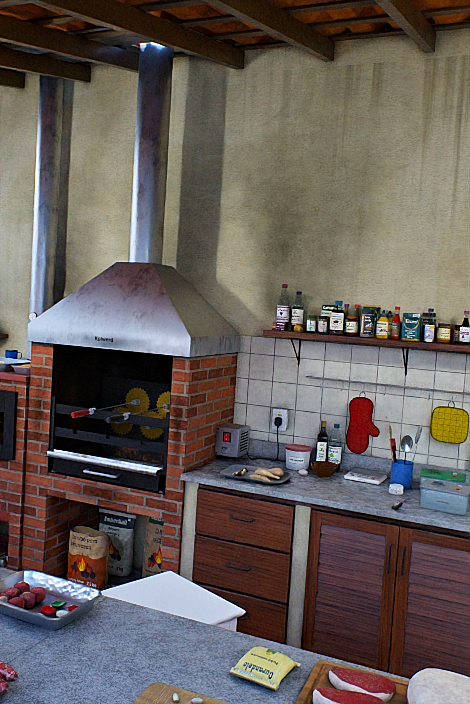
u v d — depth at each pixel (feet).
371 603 9.966
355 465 11.986
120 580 13.114
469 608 9.437
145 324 11.352
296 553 10.479
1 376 12.501
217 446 12.237
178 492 11.206
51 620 5.606
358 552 10.051
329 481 11.234
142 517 13.618
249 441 12.792
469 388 11.216
